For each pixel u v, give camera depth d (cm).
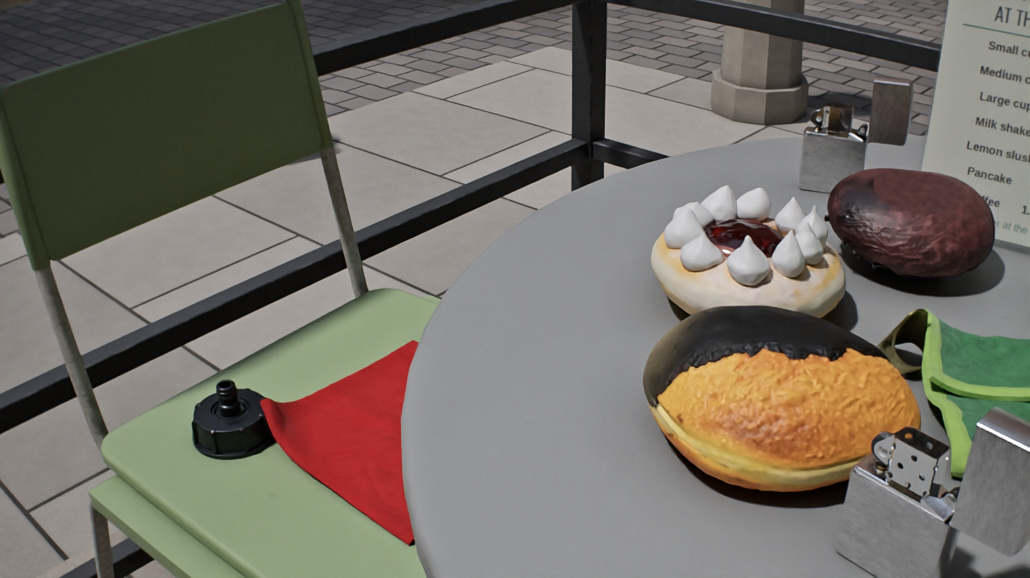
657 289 47.9
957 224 46.0
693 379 35.5
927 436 28.9
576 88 157.4
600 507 34.4
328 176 103.6
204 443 82.2
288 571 70.5
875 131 55.2
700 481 35.5
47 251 80.6
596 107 158.1
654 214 55.3
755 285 41.7
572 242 52.4
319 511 76.3
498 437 38.0
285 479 79.7
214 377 92.7
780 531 33.0
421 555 33.6
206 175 92.0
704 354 35.8
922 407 39.0
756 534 33.0
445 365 42.4
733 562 31.8
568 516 34.0
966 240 45.8
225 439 81.4
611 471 36.1
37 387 100.4
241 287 119.1
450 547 32.8
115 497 79.9
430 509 34.4
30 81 77.6
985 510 26.7
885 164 62.0
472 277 49.2
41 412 101.0
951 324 44.6
